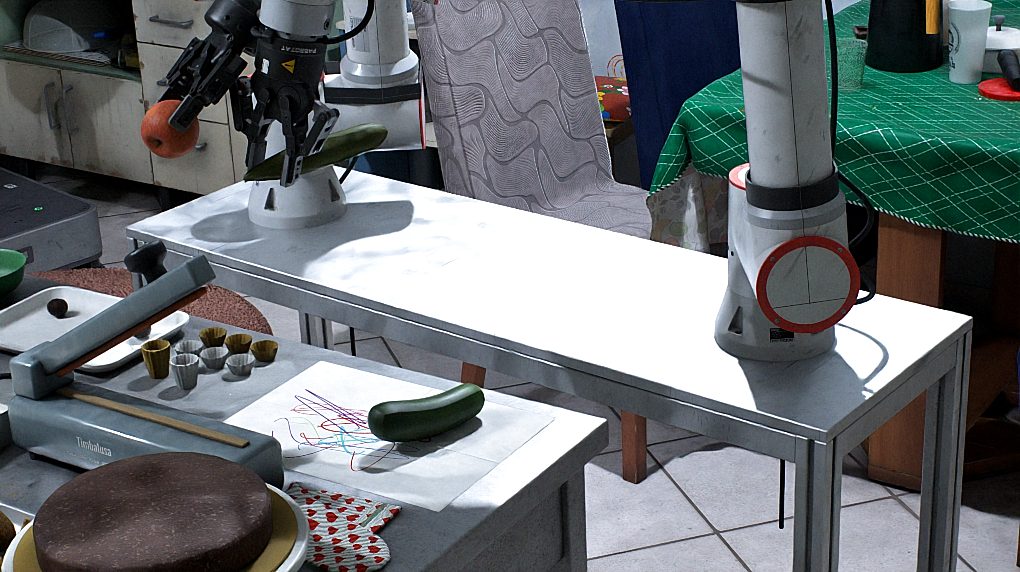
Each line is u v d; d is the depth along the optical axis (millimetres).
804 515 2032
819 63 1899
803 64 1886
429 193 2747
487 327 2270
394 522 1814
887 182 3178
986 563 3284
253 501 1623
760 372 2117
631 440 3575
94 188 5438
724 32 4064
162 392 2118
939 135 3117
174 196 5173
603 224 3681
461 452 1947
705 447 3744
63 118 5218
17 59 5263
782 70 1886
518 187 3716
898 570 3274
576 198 3841
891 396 2096
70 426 1905
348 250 2538
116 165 5164
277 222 2626
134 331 1846
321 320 3011
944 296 4350
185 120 1955
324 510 1809
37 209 4441
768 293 1969
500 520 1839
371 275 2448
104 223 5149
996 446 3613
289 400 2083
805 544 2048
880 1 3476
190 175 5010
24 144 5355
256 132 1976
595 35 4642
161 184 5088
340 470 1920
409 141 2605
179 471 1673
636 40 3839
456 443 1967
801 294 1971
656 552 3366
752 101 1922
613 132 4319
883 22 3481
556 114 3791
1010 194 3063
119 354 2219
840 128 3191
